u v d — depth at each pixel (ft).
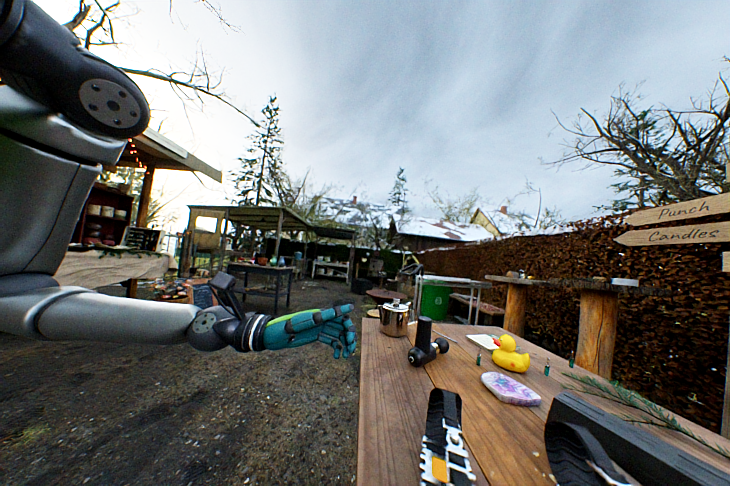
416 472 0.633
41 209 0.653
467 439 0.786
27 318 0.618
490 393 1.123
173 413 2.815
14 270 0.670
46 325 0.637
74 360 3.552
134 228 6.746
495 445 0.760
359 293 15.958
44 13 0.487
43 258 0.728
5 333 3.972
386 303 2.130
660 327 3.789
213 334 0.768
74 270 4.431
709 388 3.016
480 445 0.758
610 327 3.598
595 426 0.687
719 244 3.112
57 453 1.975
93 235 5.820
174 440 2.406
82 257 4.579
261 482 2.096
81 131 0.656
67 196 0.704
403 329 1.967
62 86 0.558
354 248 25.392
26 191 0.609
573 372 1.432
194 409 2.961
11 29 0.421
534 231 7.452
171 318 0.752
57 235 0.725
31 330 0.629
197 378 3.703
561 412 0.798
